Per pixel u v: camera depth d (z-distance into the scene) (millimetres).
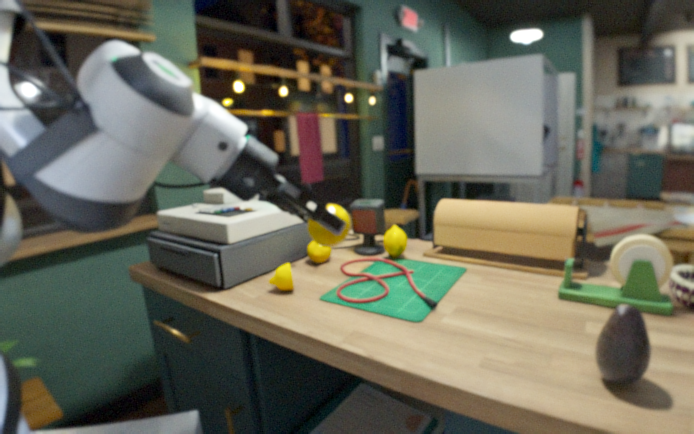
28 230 1399
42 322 1364
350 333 600
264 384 793
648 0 4229
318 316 664
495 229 848
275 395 822
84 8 1370
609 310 610
